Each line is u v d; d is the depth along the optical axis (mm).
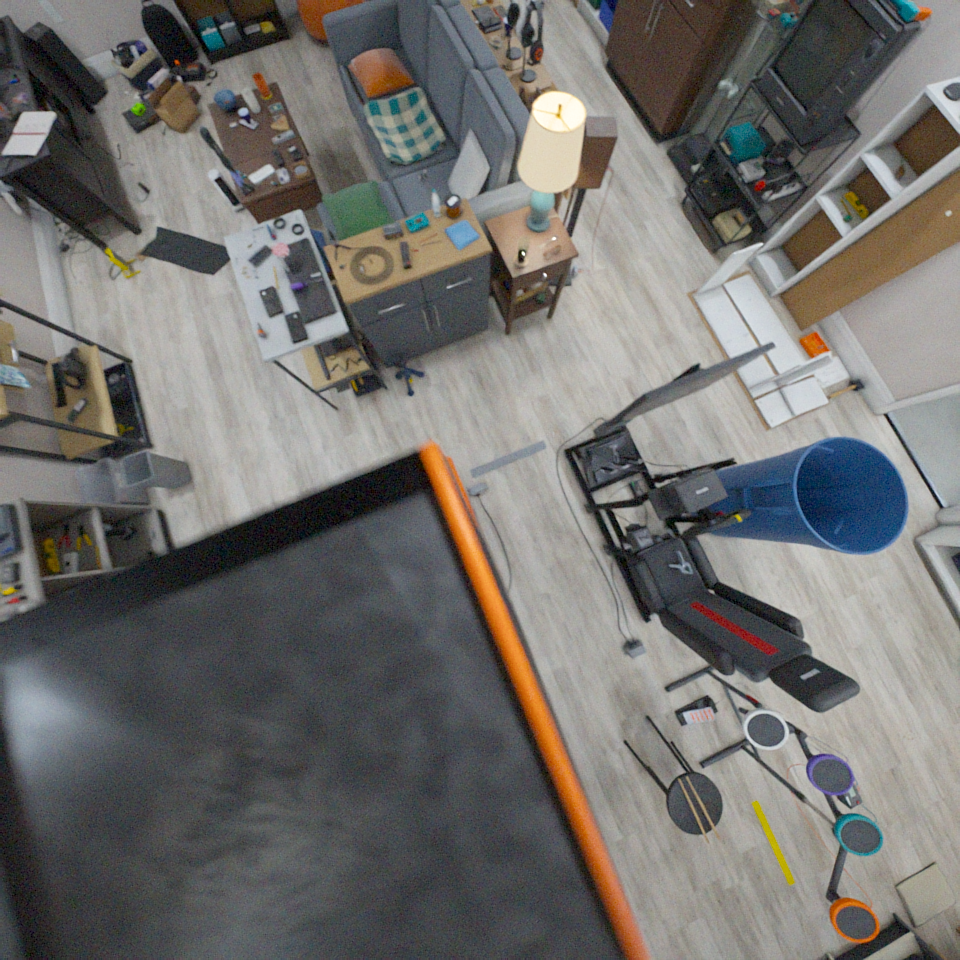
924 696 1921
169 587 313
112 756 292
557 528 2083
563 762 272
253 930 270
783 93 1633
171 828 283
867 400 2208
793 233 2197
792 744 1884
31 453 1748
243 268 1538
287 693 300
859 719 1903
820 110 1533
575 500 2110
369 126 2076
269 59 2705
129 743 293
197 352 2274
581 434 2178
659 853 1799
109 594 312
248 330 2299
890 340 1981
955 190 1506
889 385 2072
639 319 2310
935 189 1559
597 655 1965
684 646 1972
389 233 1525
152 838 281
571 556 2056
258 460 2153
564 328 2298
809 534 1342
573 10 2793
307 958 267
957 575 1957
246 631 309
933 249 1637
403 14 1930
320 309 1490
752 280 2339
